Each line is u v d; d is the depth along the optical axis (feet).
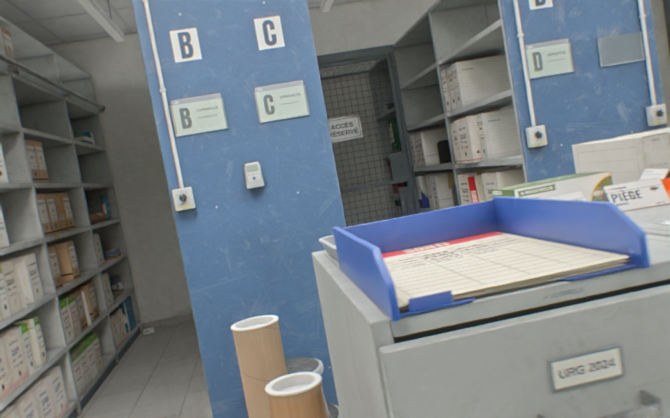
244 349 3.320
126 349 16.172
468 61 11.381
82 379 12.168
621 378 1.951
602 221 2.169
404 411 1.858
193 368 13.526
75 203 14.603
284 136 8.628
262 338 3.307
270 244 8.678
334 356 3.541
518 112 9.083
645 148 5.198
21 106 14.329
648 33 9.300
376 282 2.038
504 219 3.037
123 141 17.998
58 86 13.589
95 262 14.734
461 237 3.106
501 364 1.893
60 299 12.072
